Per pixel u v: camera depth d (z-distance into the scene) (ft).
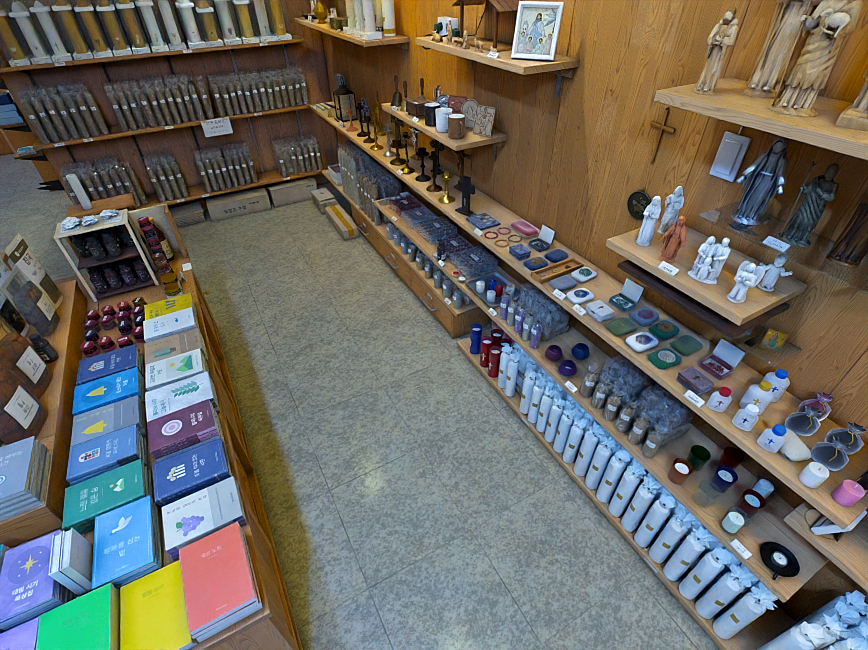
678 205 4.243
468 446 6.931
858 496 3.248
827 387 3.917
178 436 4.474
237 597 3.421
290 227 12.558
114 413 4.857
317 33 12.414
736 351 4.337
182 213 12.690
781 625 4.896
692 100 3.264
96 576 3.584
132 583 3.627
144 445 4.721
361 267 10.908
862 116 2.655
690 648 4.873
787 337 4.085
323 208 13.029
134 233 6.959
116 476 4.270
